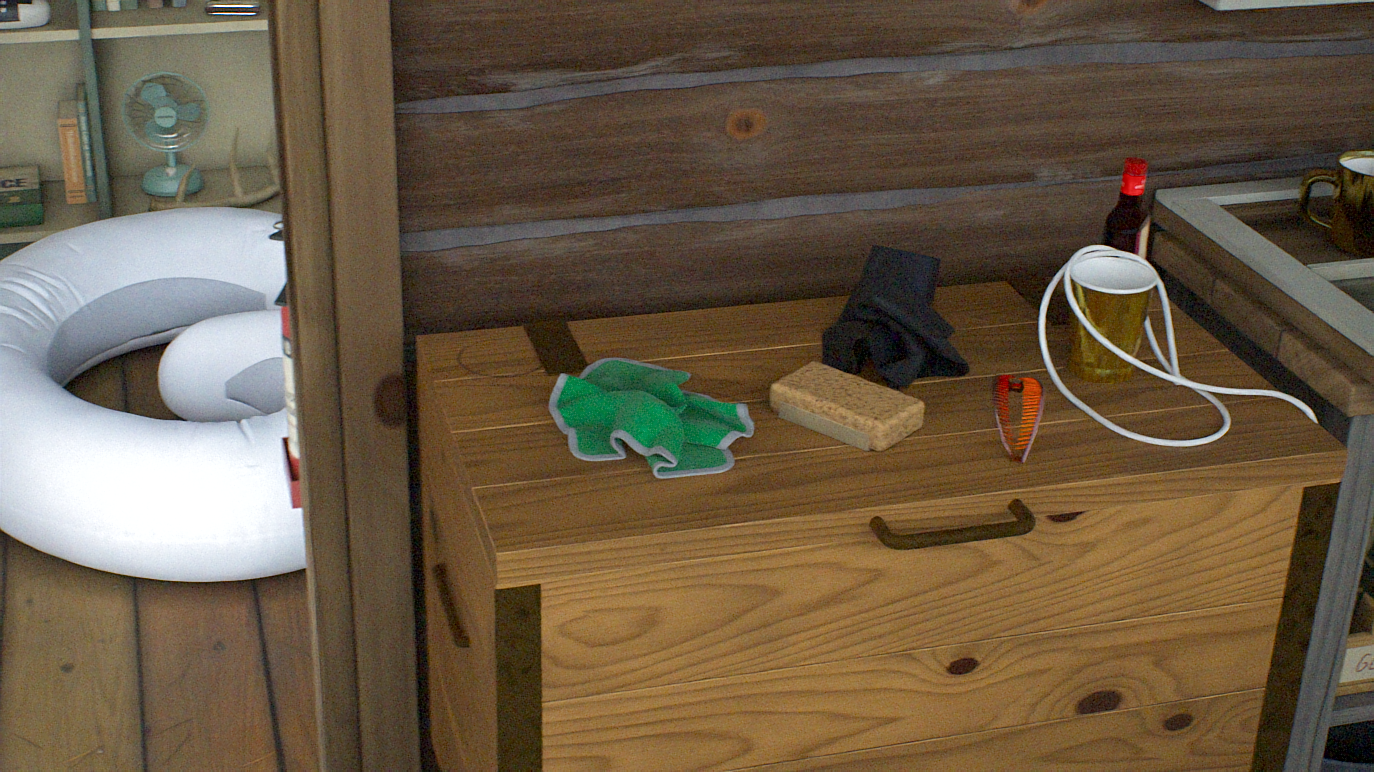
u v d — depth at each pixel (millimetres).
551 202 1880
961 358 1756
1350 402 1728
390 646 2001
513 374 1744
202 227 3463
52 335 3197
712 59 1864
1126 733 1735
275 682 2610
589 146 1861
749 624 1571
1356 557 1835
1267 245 1915
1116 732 1731
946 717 1670
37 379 2918
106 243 3393
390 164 1777
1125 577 1656
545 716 1556
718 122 1888
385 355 1858
